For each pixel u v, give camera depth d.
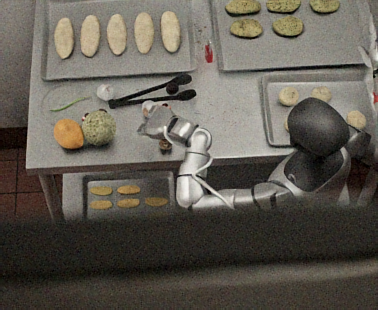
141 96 2.316
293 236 0.202
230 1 2.508
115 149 2.223
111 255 0.199
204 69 2.368
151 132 2.060
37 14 2.482
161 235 0.202
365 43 2.397
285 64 2.378
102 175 2.919
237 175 2.946
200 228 0.203
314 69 2.371
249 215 0.205
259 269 0.198
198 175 1.955
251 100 2.311
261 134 2.250
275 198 1.877
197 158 1.970
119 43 2.385
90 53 2.378
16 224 0.203
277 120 2.274
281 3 2.478
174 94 2.320
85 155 2.213
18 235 0.202
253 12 2.475
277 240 0.201
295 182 1.904
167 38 2.393
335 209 0.206
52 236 0.201
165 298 0.193
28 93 2.982
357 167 3.246
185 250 0.200
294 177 1.893
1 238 0.201
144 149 2.223
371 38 2.180
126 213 0.205
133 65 2.374
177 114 2.284
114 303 0.192
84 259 0.198
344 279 0.196
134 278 0.197
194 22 2.463
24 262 0.198
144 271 0.197
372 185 2.442
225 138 2.243
